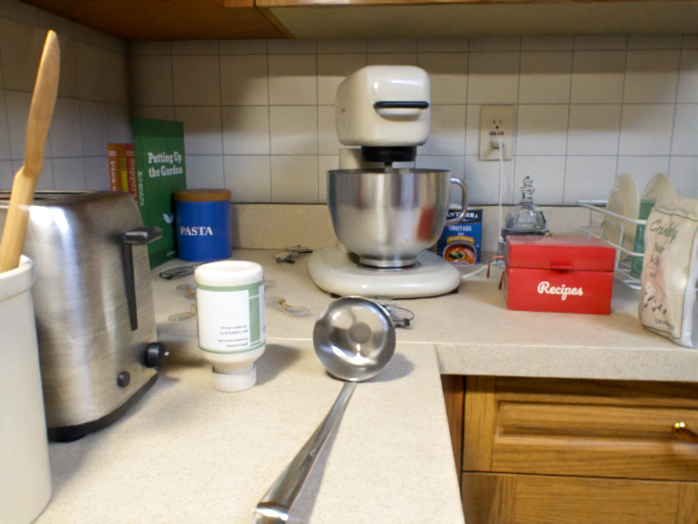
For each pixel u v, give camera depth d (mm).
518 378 749
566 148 1286
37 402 380
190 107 1337
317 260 1045
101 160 1218
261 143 1339
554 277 834
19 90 953
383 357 613
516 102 1276
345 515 384
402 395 567
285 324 789
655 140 1268
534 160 1297
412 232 895
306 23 1124
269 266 1161
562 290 835
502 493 781
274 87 1313
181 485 418
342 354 627
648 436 755
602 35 1237
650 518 771
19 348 359
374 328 625
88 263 465
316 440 450
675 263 697
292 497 361
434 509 391
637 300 910
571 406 758
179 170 1263
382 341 621
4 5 914
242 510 389
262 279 566
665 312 718
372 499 402
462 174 1315
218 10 1014
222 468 440
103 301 480
